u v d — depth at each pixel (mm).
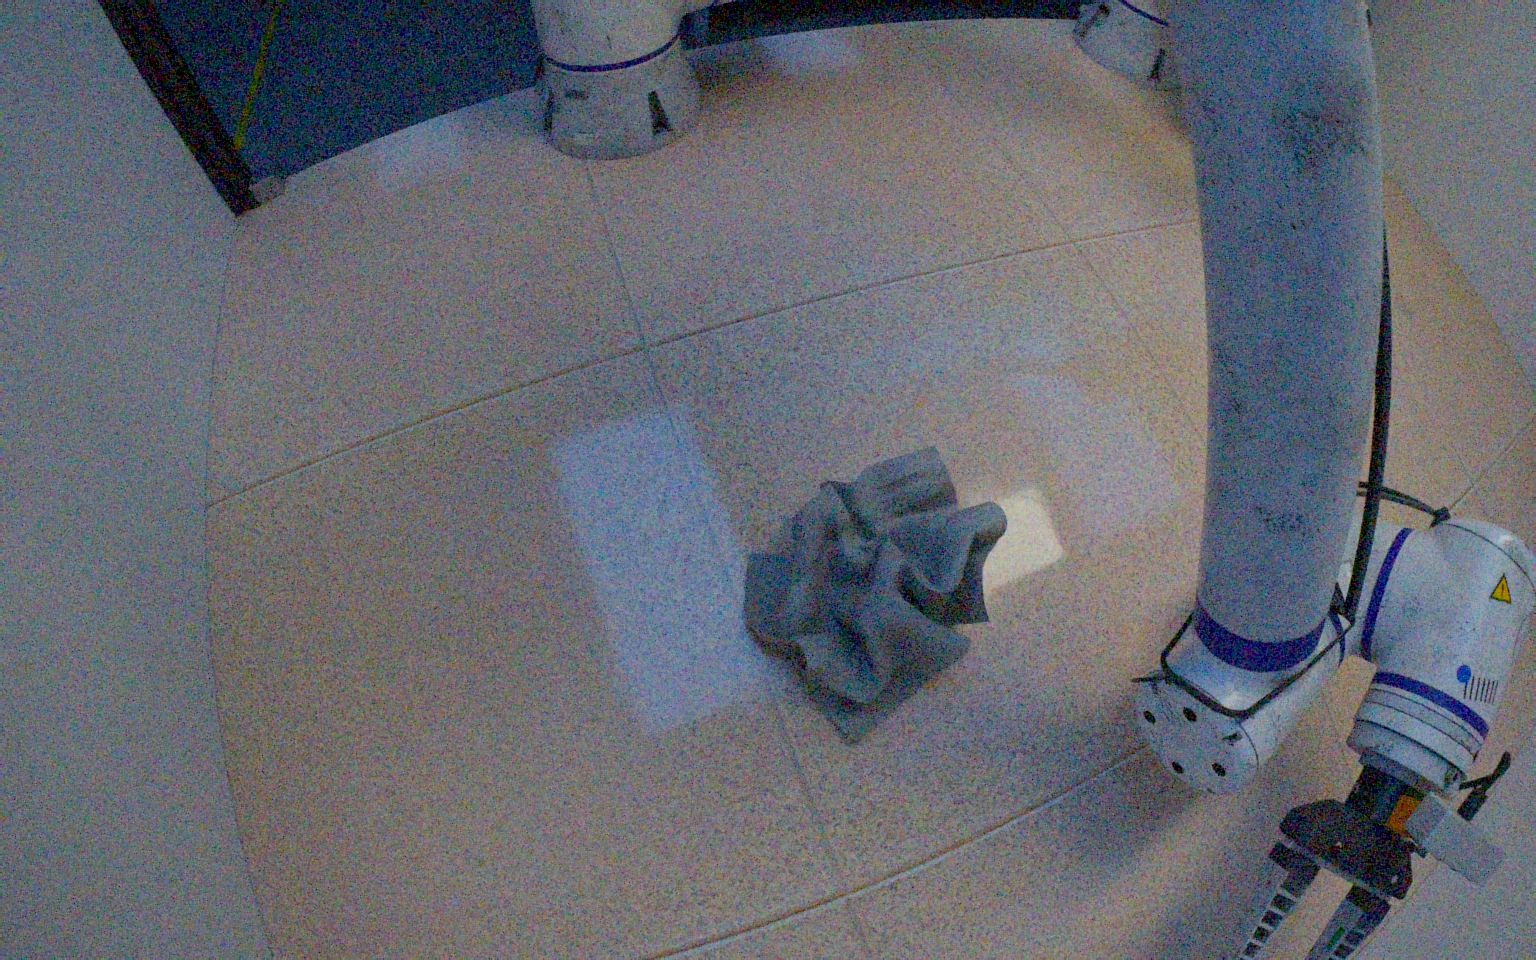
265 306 634
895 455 576
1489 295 721
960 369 613
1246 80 173
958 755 480
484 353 608
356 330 619
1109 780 470
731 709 491
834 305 637
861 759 479
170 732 389
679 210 683
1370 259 186
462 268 650
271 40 2372
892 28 855
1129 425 597
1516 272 647
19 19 241
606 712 487
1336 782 458
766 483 563
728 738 483
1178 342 640
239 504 540
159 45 443
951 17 2325
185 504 503
